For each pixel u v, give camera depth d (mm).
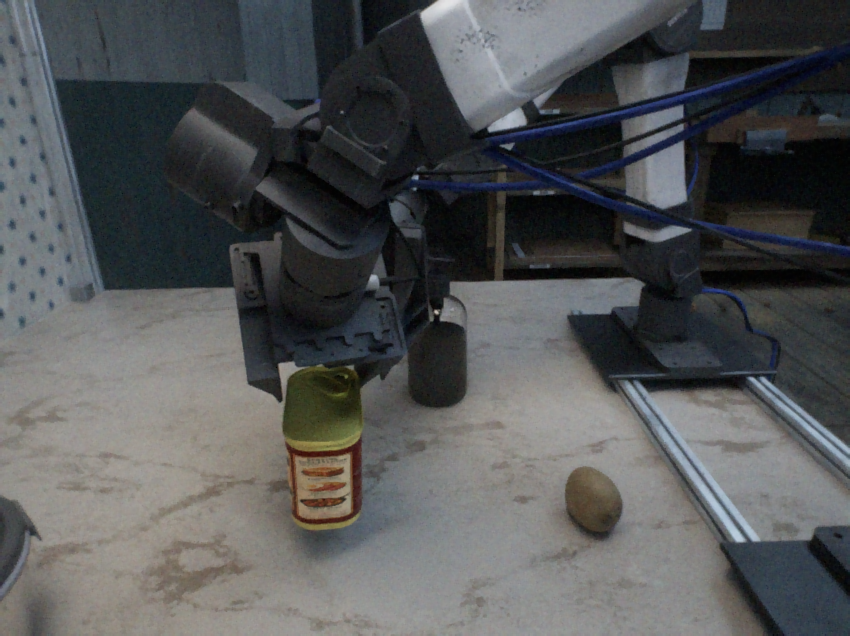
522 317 915
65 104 1583
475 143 275
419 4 7116
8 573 331
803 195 3525
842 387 2148
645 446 583
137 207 1972
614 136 3391
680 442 553
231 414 657
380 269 446
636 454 571
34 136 939
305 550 461
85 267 1036
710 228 313
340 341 397
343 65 263
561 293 1017
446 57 252
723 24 3161
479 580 429
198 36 2550
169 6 2259
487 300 992
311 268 314
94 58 1730
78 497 527
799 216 3057
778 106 3336
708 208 3258
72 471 563
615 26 241
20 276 898
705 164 2848
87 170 1681
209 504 514
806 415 593
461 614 402
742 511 492
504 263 3209
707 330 787
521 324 889
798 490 516
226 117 301
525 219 3568
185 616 405
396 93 255
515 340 833
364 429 623
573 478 474
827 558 404
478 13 247
